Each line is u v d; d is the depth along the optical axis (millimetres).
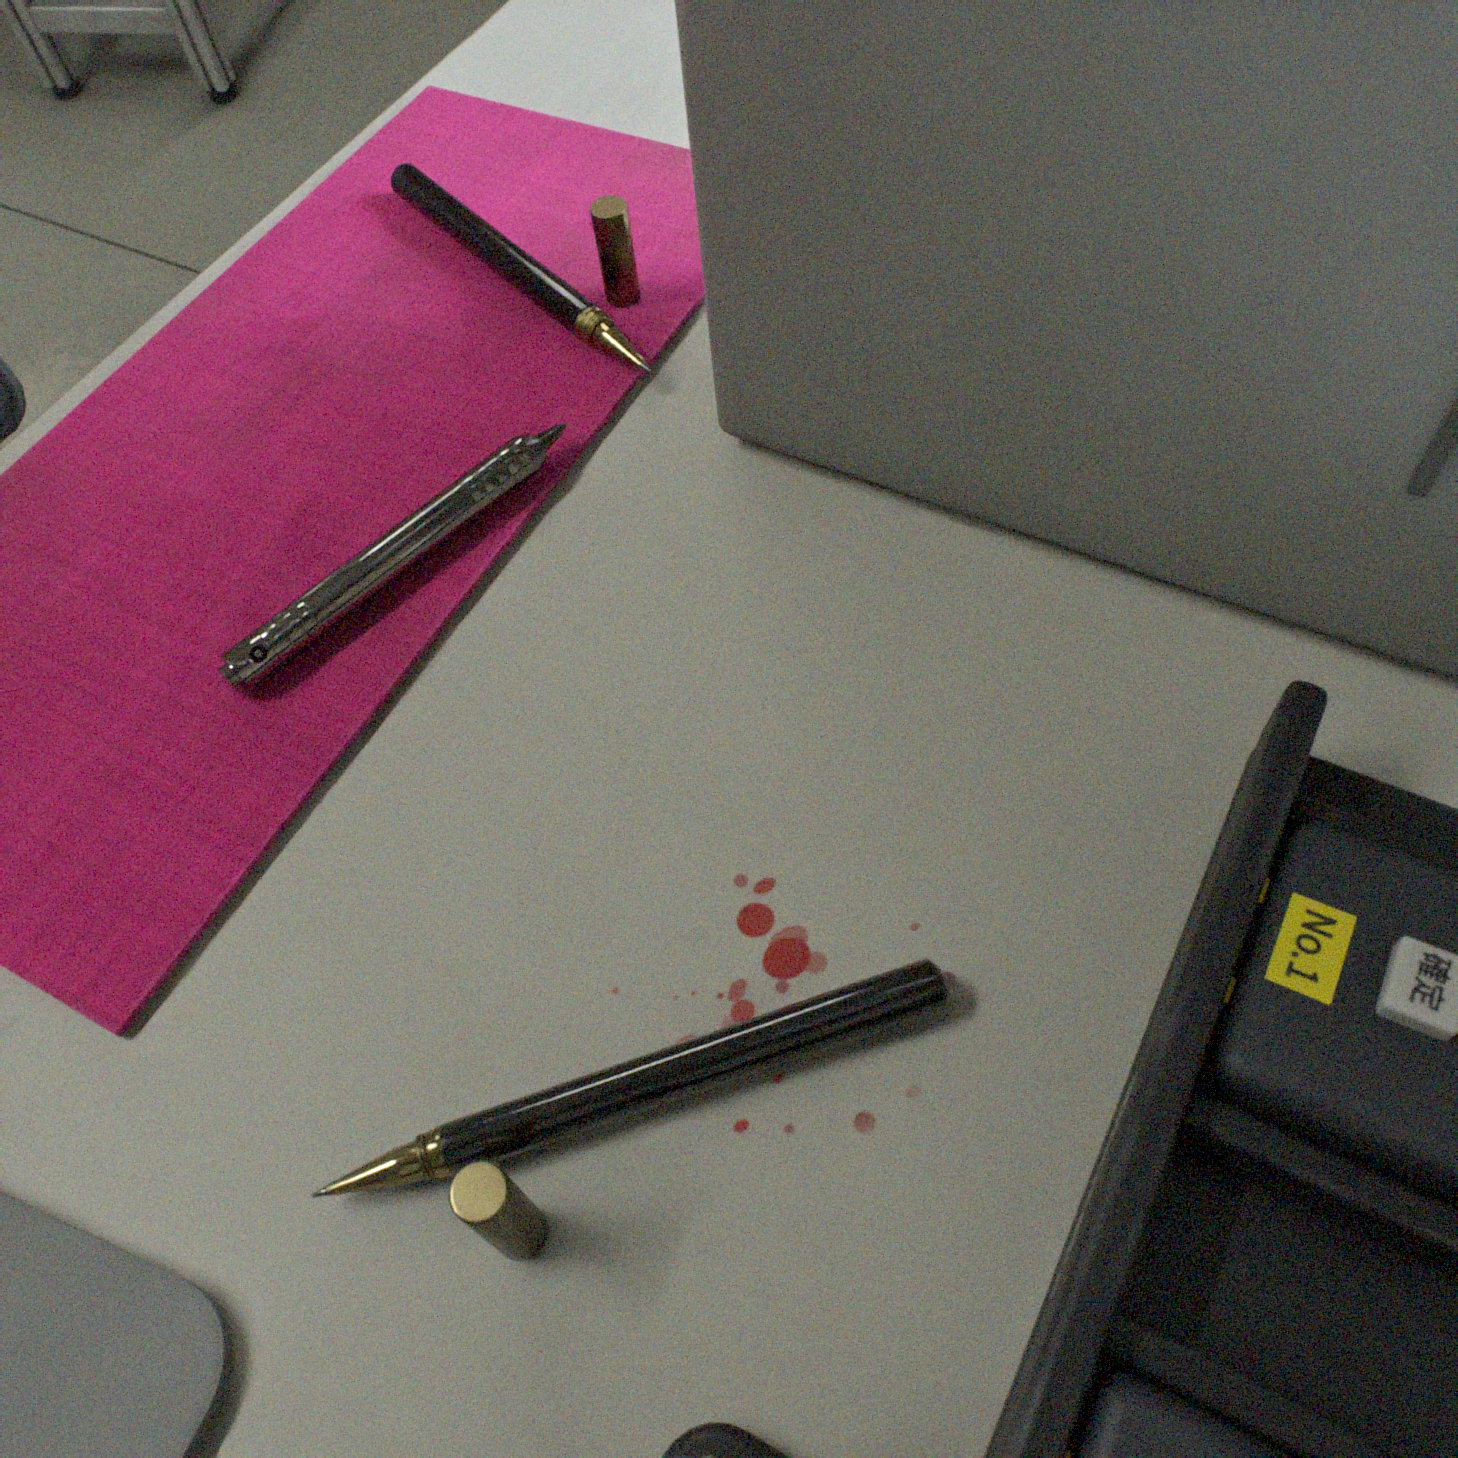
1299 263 244
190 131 1823
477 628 347
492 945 294
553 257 429
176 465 386
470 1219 223
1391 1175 226
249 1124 275
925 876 295
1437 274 232
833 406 339
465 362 402
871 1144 262
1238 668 320
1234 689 317
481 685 336
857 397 332
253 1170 269
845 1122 265
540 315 412
